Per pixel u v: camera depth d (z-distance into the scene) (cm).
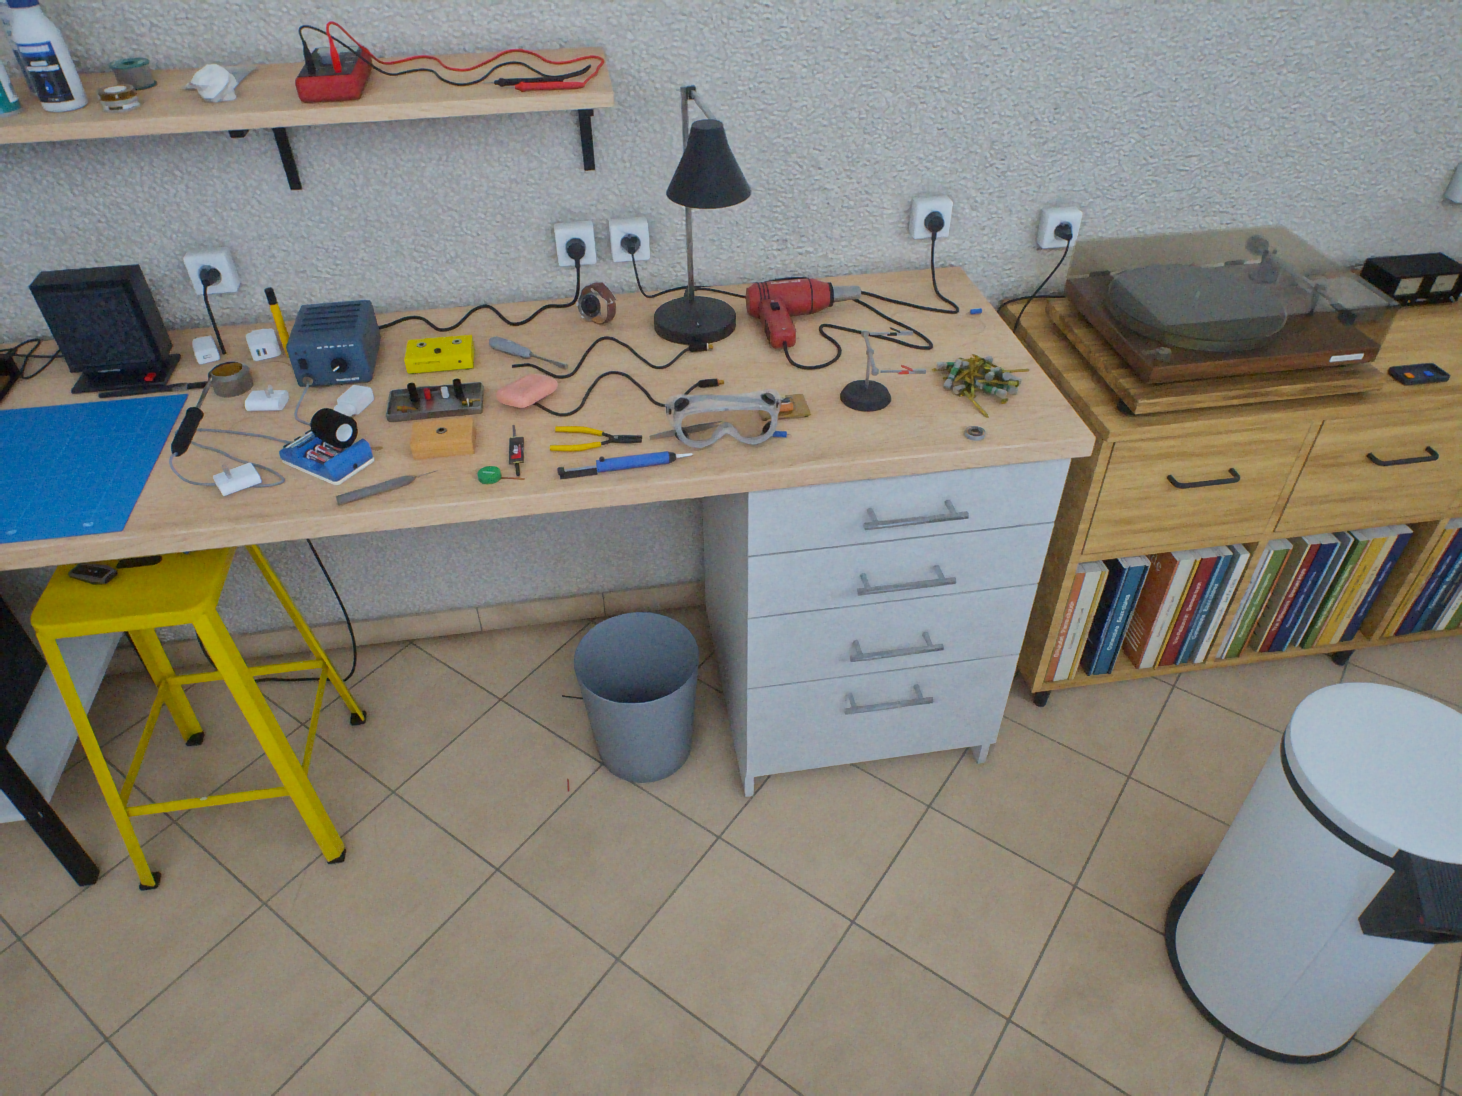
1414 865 124.8
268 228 172.7
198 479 144.8
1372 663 229.9
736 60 167.4
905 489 154.2
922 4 166.4
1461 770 133.8
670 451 149.2
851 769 208.4
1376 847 128.3
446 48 159.2
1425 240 213.1
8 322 175.8
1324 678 226.5
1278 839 142.2
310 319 164.8
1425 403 174.0
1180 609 203.1
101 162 161.7
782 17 164.2
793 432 152.8
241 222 171.3
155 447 150.8
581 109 145.7
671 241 186.1
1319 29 179.9
